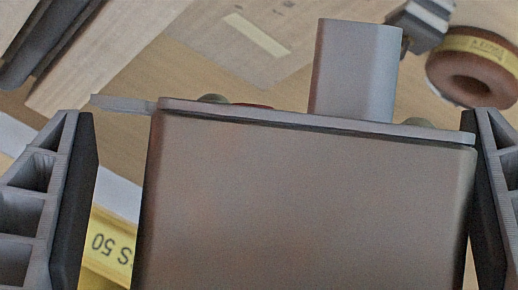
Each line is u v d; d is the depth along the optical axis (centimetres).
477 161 16.4
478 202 15.9
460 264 15.6
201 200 15.8
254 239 15.7
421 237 15.6
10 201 15.9
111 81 128.6
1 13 39.2
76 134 17.0
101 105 16.9
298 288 15.7
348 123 15.8
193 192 15.8
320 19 17.2
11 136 85.6
